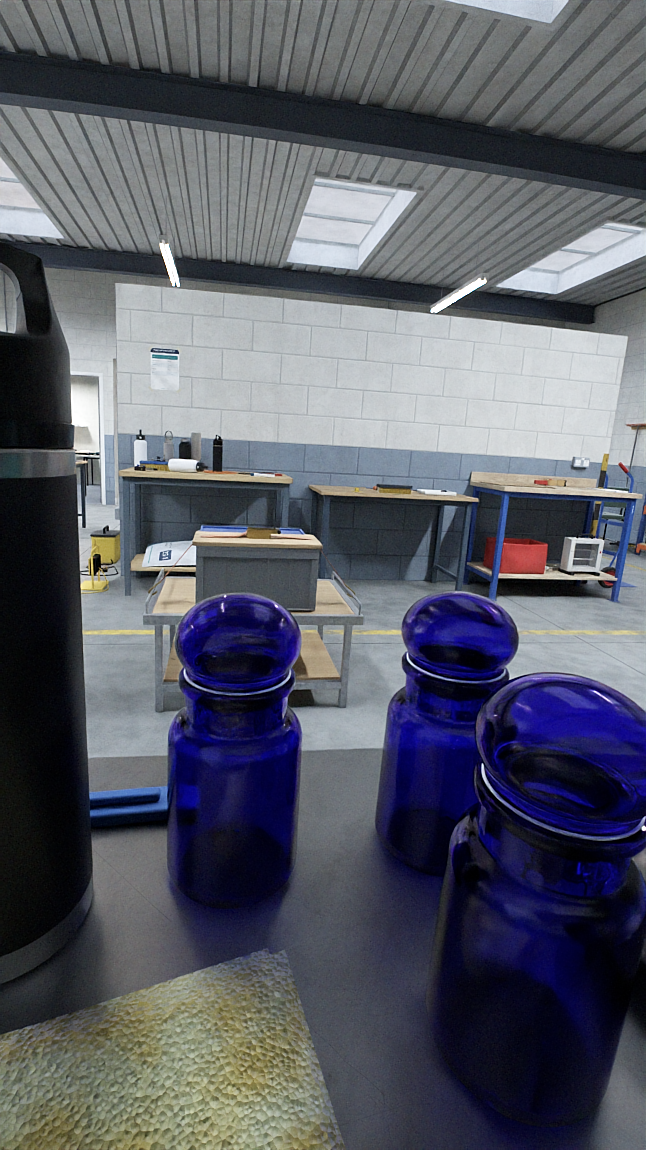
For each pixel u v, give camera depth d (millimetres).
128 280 7965
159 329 3901
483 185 4819
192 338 3952
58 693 192
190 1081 164
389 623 3475
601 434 4614
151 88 3617
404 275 7503
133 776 326
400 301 7916
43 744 189
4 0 3009
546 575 4274
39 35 3253
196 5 2981
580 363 4437
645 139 3932
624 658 3088
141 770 332
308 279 7644
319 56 3316
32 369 165
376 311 4098
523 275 7696
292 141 3870
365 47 3255
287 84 3641
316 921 233
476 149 4016
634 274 6829
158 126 4240
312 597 2224
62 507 184
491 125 3915
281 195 5273
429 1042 186
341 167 4728
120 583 4061
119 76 3572
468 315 8835
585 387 4493
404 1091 171
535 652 3102
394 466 4406
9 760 180
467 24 2979
